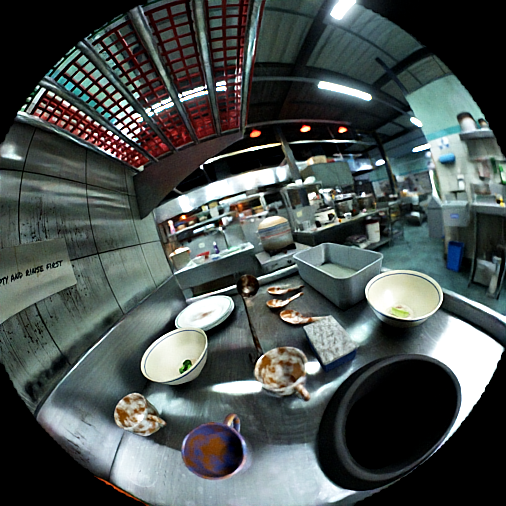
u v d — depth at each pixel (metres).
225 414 0.141
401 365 0.096
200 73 0.155
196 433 0.082
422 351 0.093
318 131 2.894
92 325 0.163
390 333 0.170
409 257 1.469
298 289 0.487
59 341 0.074
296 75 1.084
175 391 0.191
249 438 0.095
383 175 4.972
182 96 0.210
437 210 1.212
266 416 0.128
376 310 0.179
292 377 0.184
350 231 2.636
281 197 7.635
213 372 0.240
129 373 0.179
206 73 0.150
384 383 0.112
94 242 0.229
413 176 3.274
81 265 0.179
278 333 0.315
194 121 0.330
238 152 2.676
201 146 0.438
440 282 0.717
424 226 2.051
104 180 0.272
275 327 0.341
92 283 0.200
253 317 0.414
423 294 0.156
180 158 0.439
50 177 0.084
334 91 1.518
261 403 0.154
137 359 0.224
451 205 0.535
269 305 0.401
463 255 0.535
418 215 2.163
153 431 0.082
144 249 0.453
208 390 0.194
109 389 0.111
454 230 0.653
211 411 0.148
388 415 0.135
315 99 1.862
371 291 0.243
